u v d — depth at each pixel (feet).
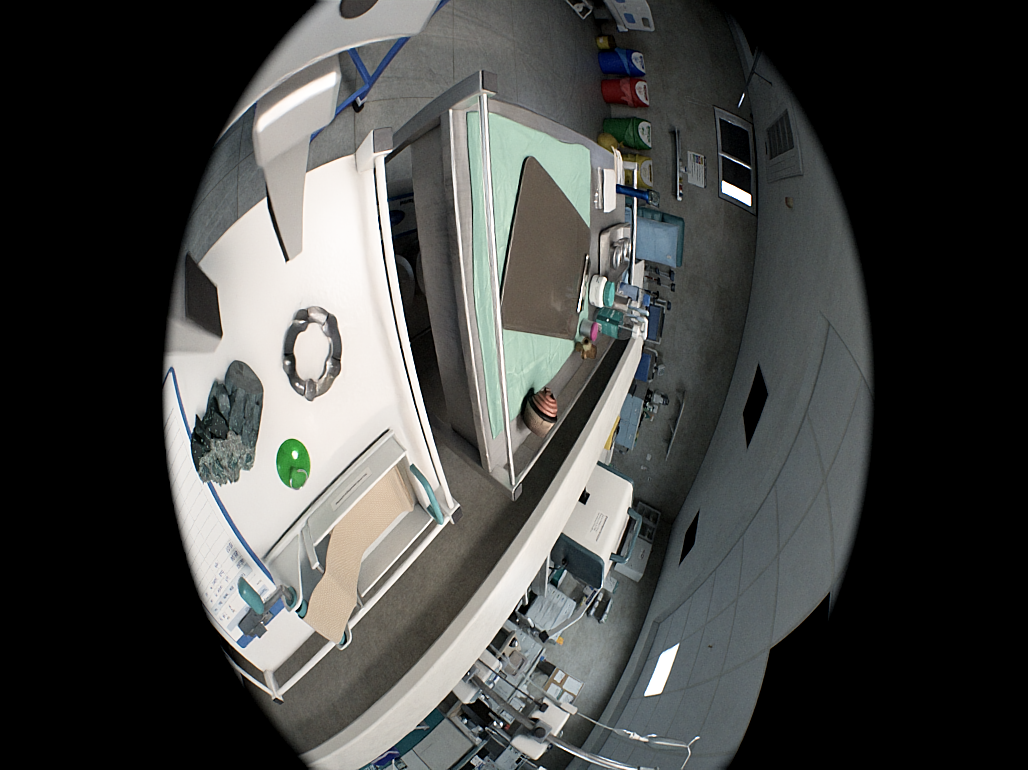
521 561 1.394
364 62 1.422
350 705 0.570
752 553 3.679
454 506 1.315
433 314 1.352
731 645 2.569
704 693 2.355
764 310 5.436
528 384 1.593
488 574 1.274
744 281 7.234
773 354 4.495
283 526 0.586
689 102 5.261
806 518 1.629
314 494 0.736
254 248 0.342
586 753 1.006
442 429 1.758
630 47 5.316
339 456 0.836
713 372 10.031
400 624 1.080
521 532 1.452
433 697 0.927
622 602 12.226
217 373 0.278
